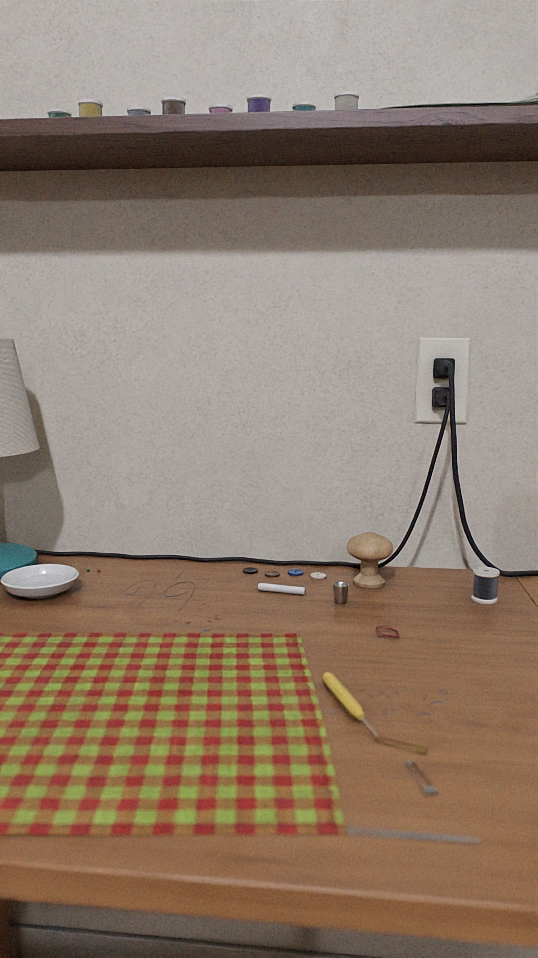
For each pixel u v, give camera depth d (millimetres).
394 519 1010
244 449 1016
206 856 416
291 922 397
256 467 1019
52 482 1056
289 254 963
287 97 929
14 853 417
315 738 540
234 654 686
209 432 1017
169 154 890
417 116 769
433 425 982
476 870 406
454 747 531
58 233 991
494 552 1003
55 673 644
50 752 518
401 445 991
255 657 680
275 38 918
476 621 776
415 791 478
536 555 998
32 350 1024
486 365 960
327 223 951
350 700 579
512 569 1005
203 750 523
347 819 449
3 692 608
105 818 447
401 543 944
